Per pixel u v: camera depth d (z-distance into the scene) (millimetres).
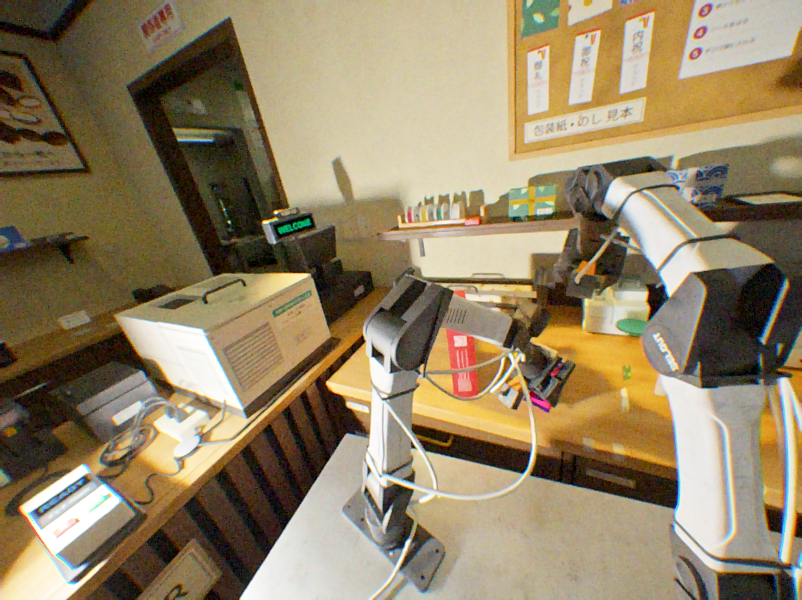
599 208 421
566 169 908
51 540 446
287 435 783
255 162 2907
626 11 708
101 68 1654
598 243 499
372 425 443
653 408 618
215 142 5647
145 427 747
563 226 805
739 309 287
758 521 286
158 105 1718
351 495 579
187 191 1874
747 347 275
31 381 1376
